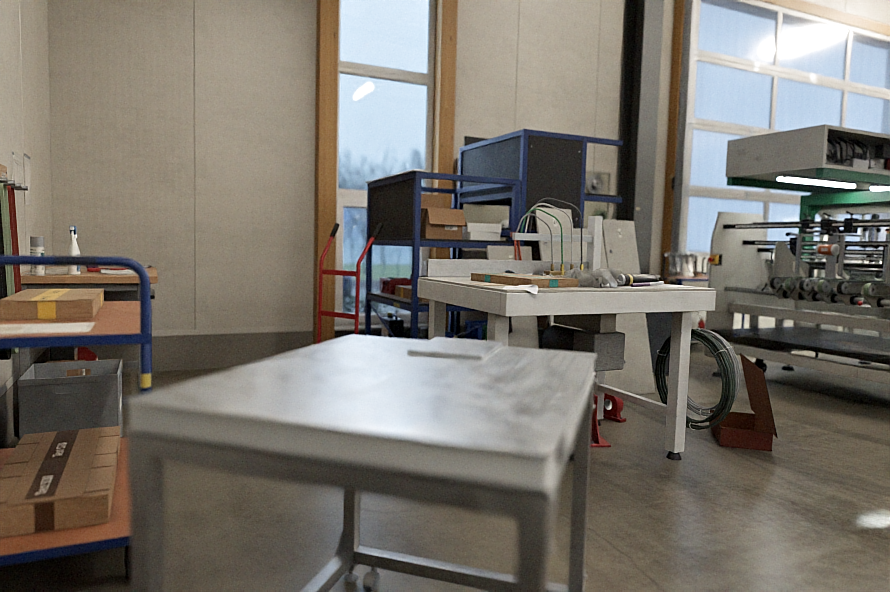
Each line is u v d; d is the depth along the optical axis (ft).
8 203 9.408
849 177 15.289
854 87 26.477
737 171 16.966
